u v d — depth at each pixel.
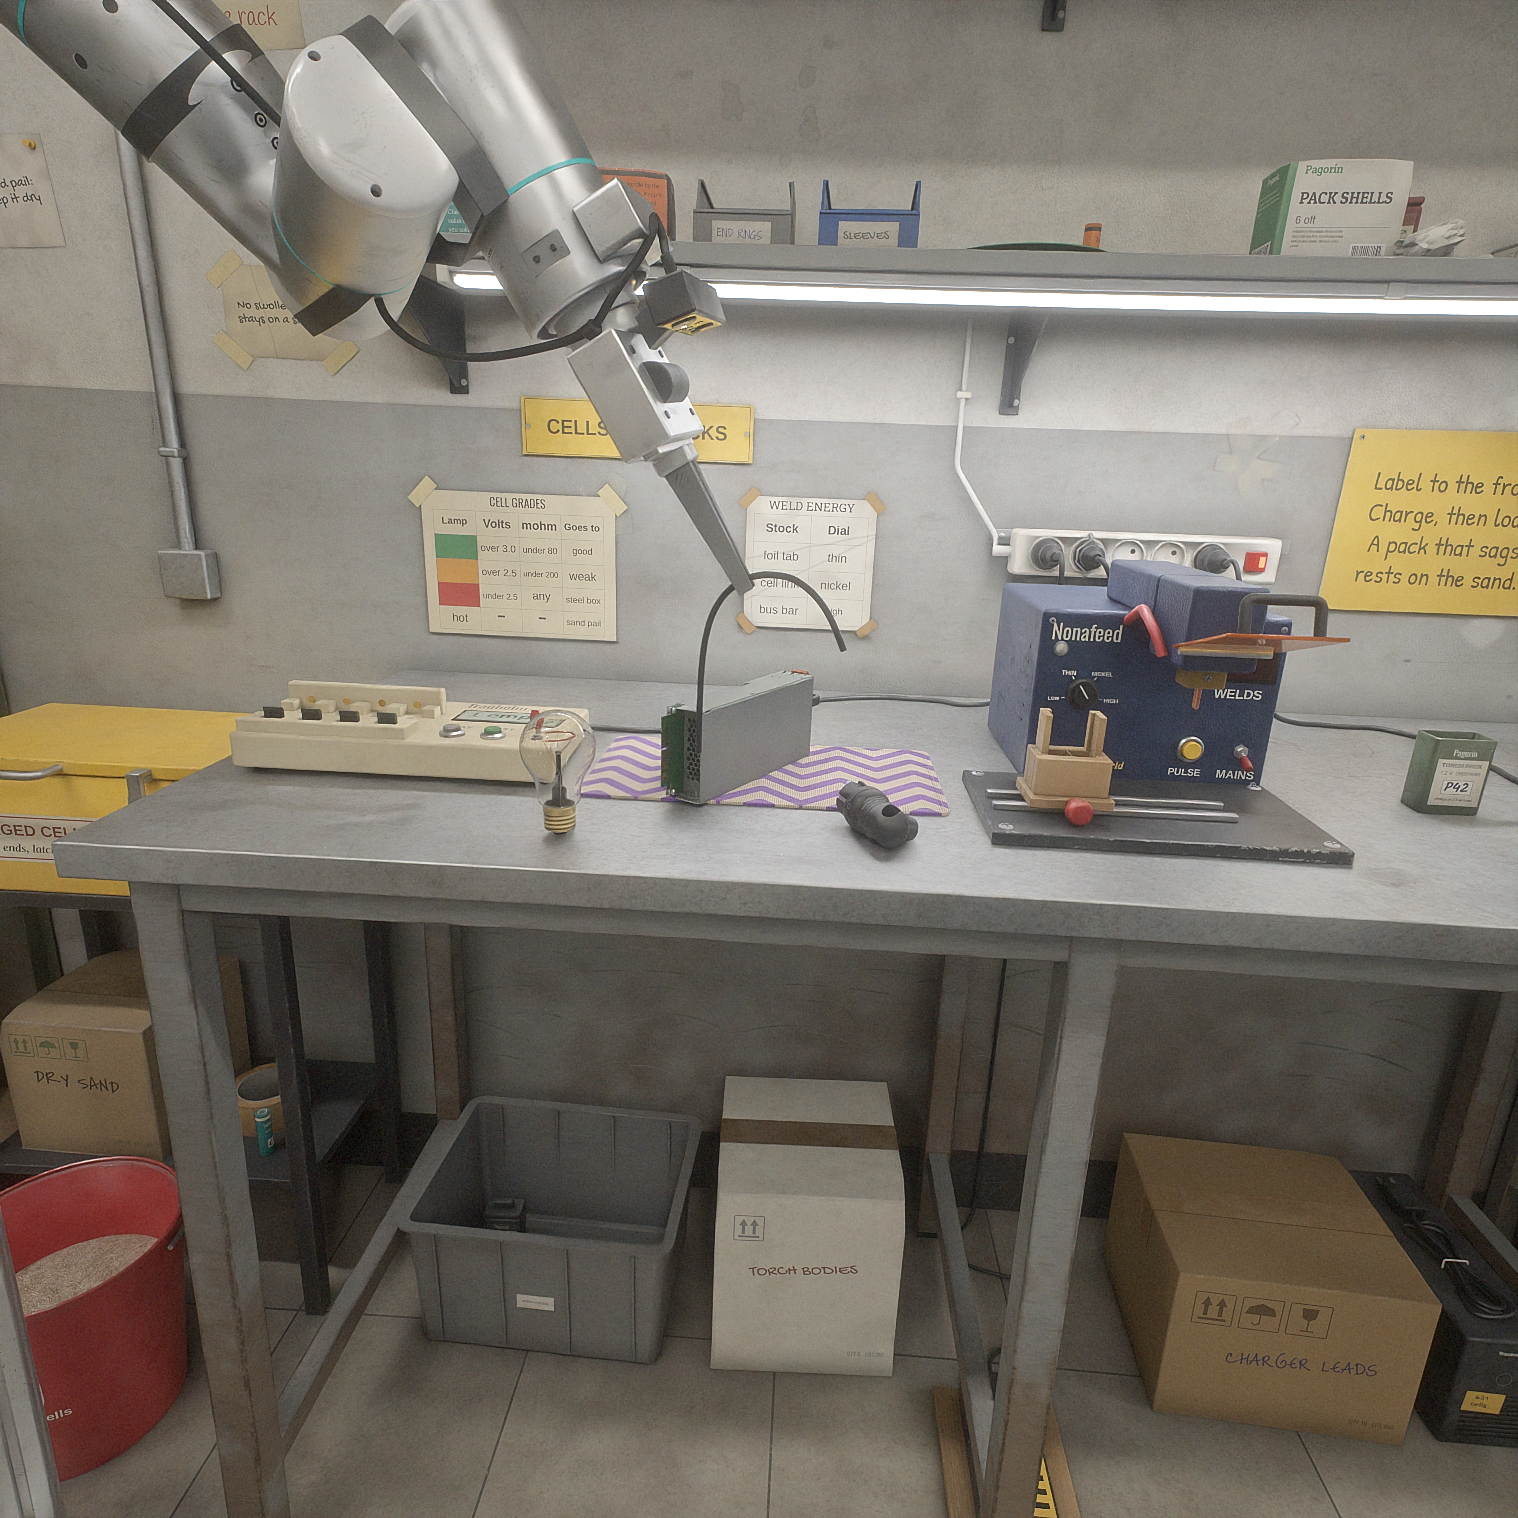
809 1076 1.513
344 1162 1.612
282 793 0.852
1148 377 1.190
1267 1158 1.387
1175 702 0.925
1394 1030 1.432
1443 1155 1.426
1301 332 1.167
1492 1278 1.271
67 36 0.601
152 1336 1.147
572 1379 1.256
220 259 1.210
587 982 1.486
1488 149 1.104
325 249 0.632
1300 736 1.179
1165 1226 1.253
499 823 0.803
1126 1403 1.256
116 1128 1.298
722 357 1.210
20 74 1.166
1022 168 1.132
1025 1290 0.843
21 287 1.235
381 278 0.661
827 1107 1.358
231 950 1.504
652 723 1.125
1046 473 1.229
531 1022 1.513
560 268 0.637
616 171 1.003
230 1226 0.879
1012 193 1.140
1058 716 0.935
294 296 0.705
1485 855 0.820
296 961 1.504
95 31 0.598
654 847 0.765
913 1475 1.156
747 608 1.297
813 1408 1.230
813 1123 1.323
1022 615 0.997
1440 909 0.711
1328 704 1.296
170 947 0.790
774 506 1.256
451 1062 1.455
